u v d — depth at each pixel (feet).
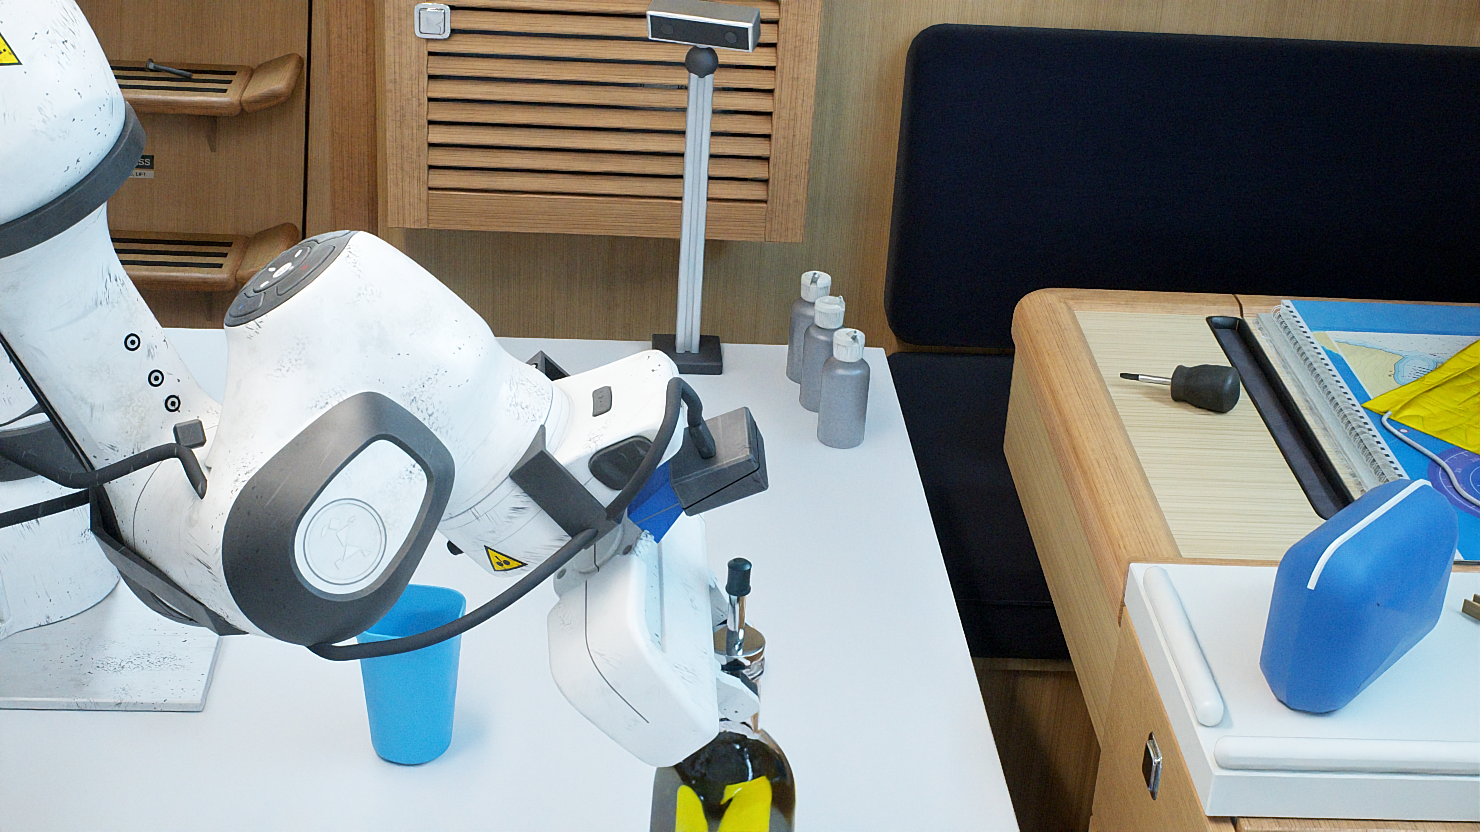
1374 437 5.411
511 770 4.527
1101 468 5.269
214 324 11.782
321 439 3.089
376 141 7.592
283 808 4.369
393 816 4.367
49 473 3.173
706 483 3.386
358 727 4.633
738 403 6.135
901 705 4.826
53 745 4.514
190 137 11.730
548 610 5.096
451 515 3.313
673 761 3.361
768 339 7.991
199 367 6.144
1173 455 5.398
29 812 4.311
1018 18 7.497
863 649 5.023
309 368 3.119
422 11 6.885
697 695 3.360
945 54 7.325
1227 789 4.069
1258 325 6.153
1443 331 6.035
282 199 11.774
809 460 5.850
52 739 4.532
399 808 4.391
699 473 3.377
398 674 4.393
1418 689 4.350
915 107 7.399
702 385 6.226
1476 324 6.093
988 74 7.346
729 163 7.197
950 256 7.580
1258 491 5.252
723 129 7.113
